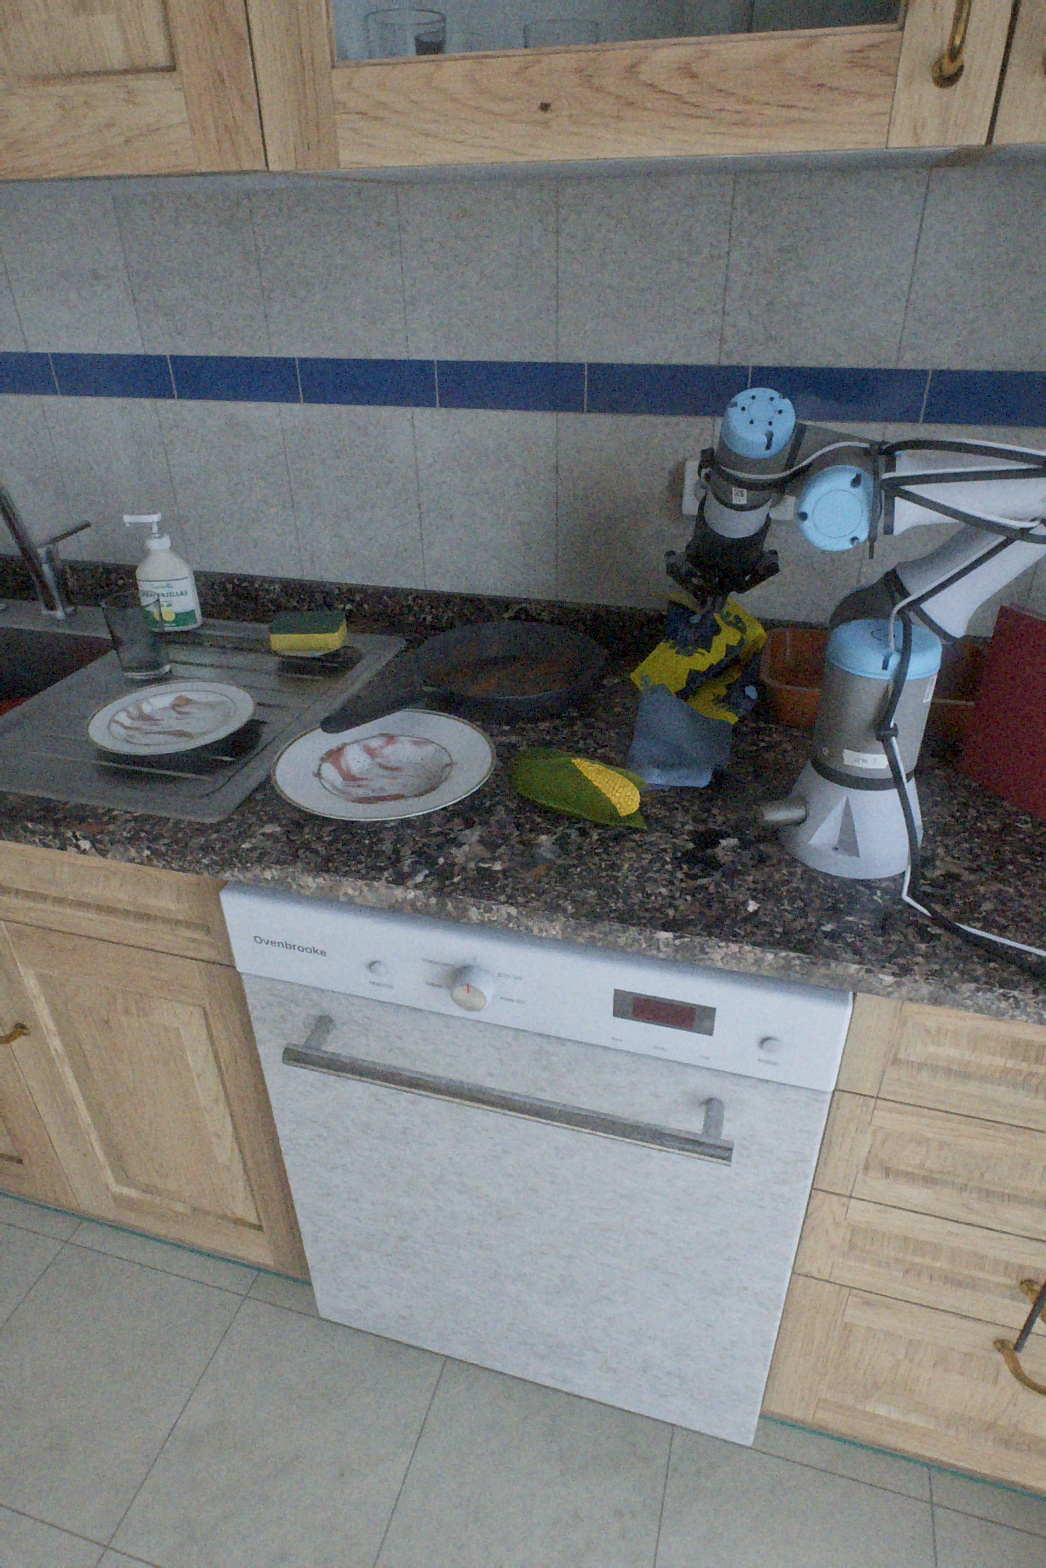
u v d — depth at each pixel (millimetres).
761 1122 857
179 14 790
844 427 1105
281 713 1141
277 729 1105
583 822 914
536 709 1083
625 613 1279
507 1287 1118
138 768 1026
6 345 1360
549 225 1085
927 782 969
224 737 1087
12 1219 1546
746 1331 1027
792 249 1030
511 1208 1035
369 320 1197
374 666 1240
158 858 902
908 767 801
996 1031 766
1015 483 695
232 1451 1247
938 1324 971
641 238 1065
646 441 1176
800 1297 1013
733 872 840
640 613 1273
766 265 1044
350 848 882
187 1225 1322
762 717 1103
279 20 771
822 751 817
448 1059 936
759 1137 867
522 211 1085
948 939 757
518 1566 1135
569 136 755
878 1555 1138
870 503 712
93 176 884
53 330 1327
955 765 998
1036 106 667
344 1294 1239
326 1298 1258
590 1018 846
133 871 969
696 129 729
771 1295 982
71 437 1407
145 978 1056
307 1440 1256
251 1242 1294
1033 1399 991
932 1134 841
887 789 804
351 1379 1322
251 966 944
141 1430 1270
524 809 937
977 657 1134
